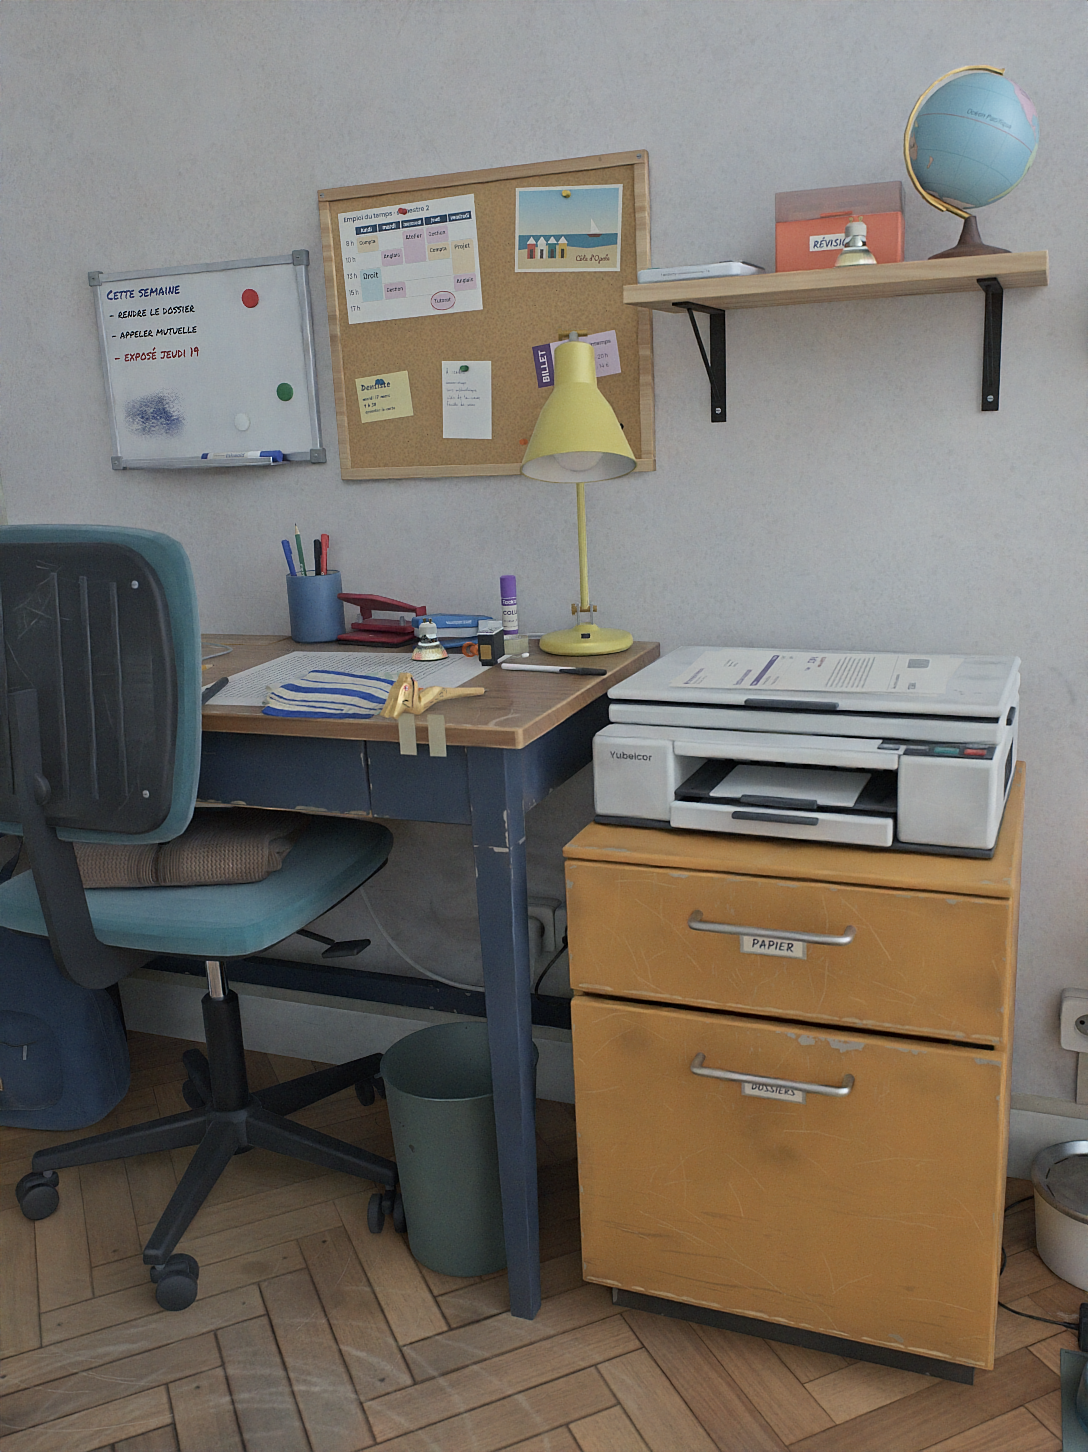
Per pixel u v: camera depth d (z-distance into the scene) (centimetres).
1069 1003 162.8
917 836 126.9
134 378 196.0
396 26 168.8
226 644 187.4
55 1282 161.4
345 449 184.6
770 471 164.6
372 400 181.6
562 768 150.3
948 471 156.7
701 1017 133.8
